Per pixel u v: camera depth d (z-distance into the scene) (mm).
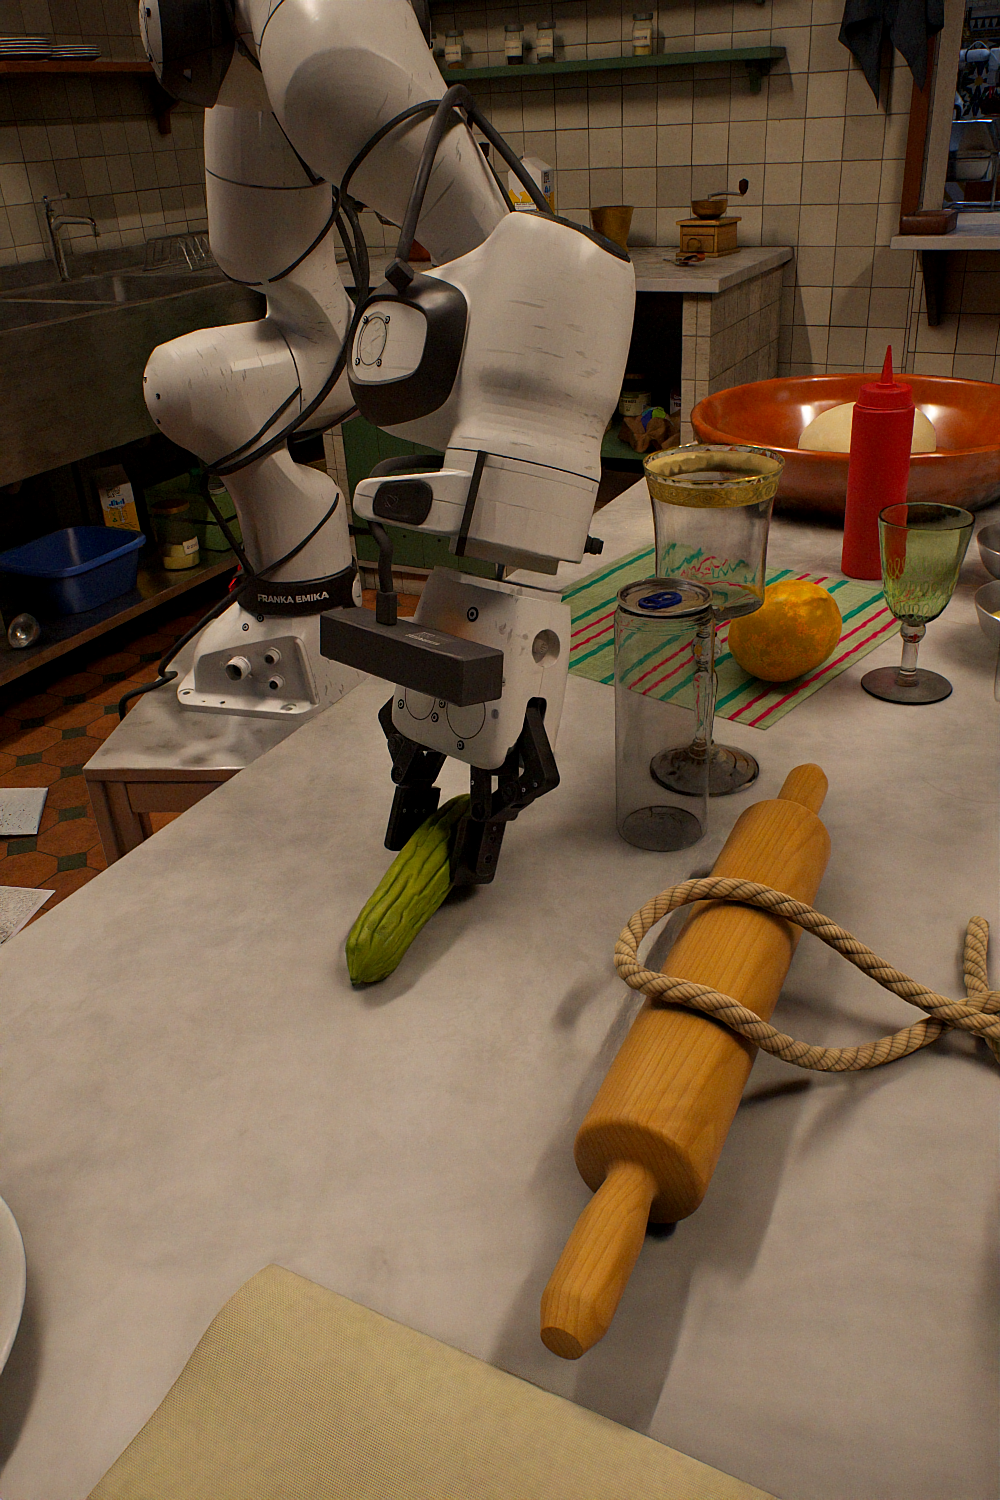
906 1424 407
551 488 625
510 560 641
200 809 797
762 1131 525
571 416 624
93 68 3003
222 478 1170
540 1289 461
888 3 2747
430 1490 387
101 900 709
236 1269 476
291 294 1070
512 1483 385
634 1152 463
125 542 3142
